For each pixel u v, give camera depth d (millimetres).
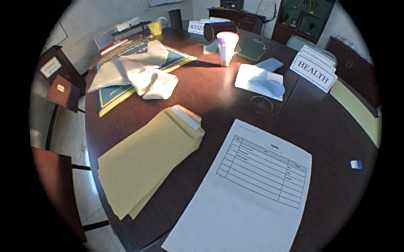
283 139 216
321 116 243
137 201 150
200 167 195
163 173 175
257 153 202
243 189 167
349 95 295
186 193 169
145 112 272
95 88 344
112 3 1497
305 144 204
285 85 317
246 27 1886
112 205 142
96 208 612
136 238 117
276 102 276
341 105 266
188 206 155
